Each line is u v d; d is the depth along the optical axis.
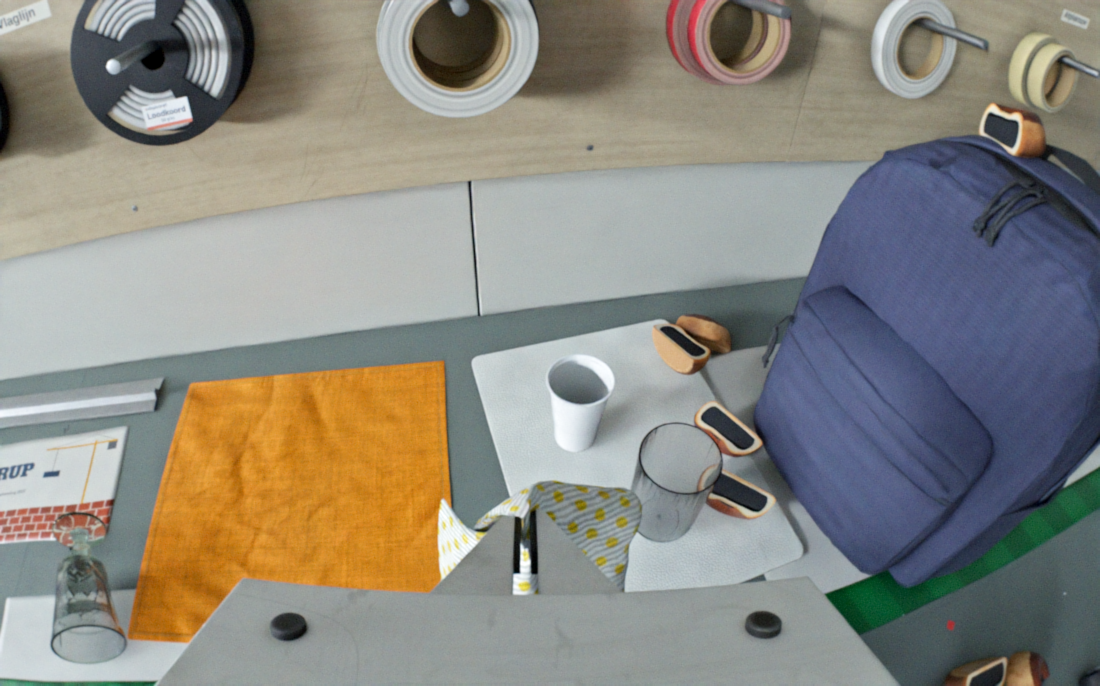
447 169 0.614
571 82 0.570
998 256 0.341
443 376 0.716
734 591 0.095
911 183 0.402
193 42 0.412
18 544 0.501
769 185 0.742
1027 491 0.358
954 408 0.392
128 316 0.675
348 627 0.084
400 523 0.571
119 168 0.516
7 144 0.452
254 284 0.690
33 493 0.552
